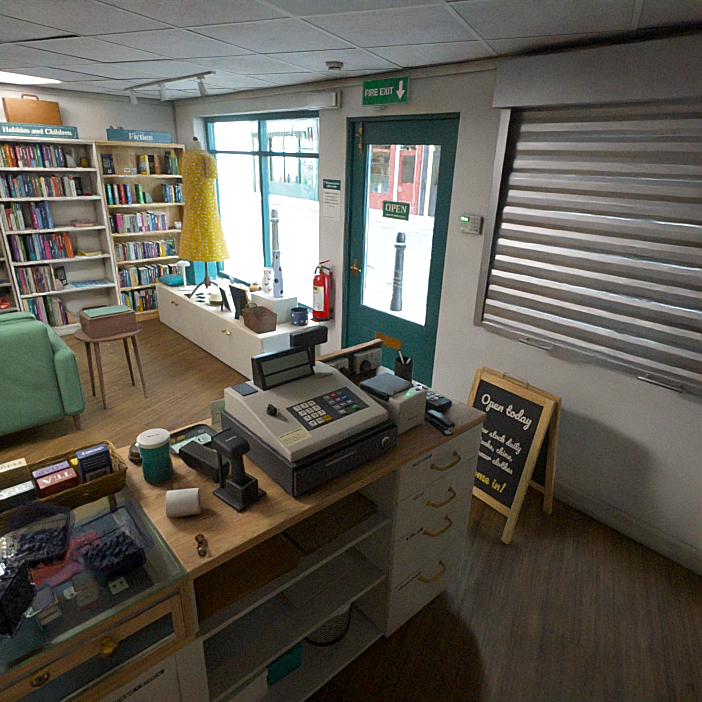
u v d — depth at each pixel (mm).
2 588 927
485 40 2174
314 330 1700
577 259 2390
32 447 3154
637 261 2199
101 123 4942
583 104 2180
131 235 5422
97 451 1331
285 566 1450
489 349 2968
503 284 2721
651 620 2103
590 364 2520
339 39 2245
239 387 1570
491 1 1651
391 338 3664
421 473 1678
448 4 1686
